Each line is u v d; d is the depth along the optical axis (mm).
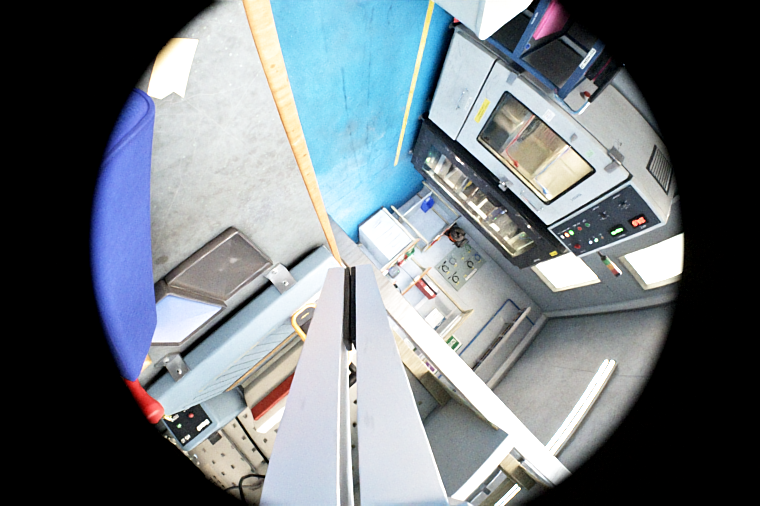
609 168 1249
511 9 934
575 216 1620
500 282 4065
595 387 2111
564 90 1175
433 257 4087
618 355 2222
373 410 63
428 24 1367
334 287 97
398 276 3939
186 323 244
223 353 324
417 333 663
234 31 101
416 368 624
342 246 716
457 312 3854
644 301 2270
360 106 1568
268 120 157
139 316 117
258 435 562
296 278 359
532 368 3256
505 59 1368
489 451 360
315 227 337
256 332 343
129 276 93
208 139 136
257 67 124
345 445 65
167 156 123
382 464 54
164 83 95
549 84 1213
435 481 50
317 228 344
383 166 2530
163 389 293
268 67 129
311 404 65
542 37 1258
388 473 52
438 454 448
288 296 354
